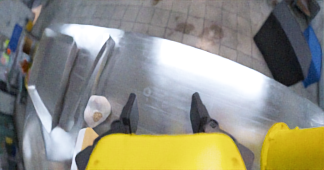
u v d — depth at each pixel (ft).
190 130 0.780
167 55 0.923
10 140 3.456
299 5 2.818
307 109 0.555
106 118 0.895
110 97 0.928
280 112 0.656
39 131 0.983
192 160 0.191
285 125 0.593
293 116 0.606
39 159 0.837
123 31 1.048
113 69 0.978
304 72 1.619
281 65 2.503
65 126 0.837
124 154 0.202
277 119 0.653
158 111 0.844
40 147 0.905
